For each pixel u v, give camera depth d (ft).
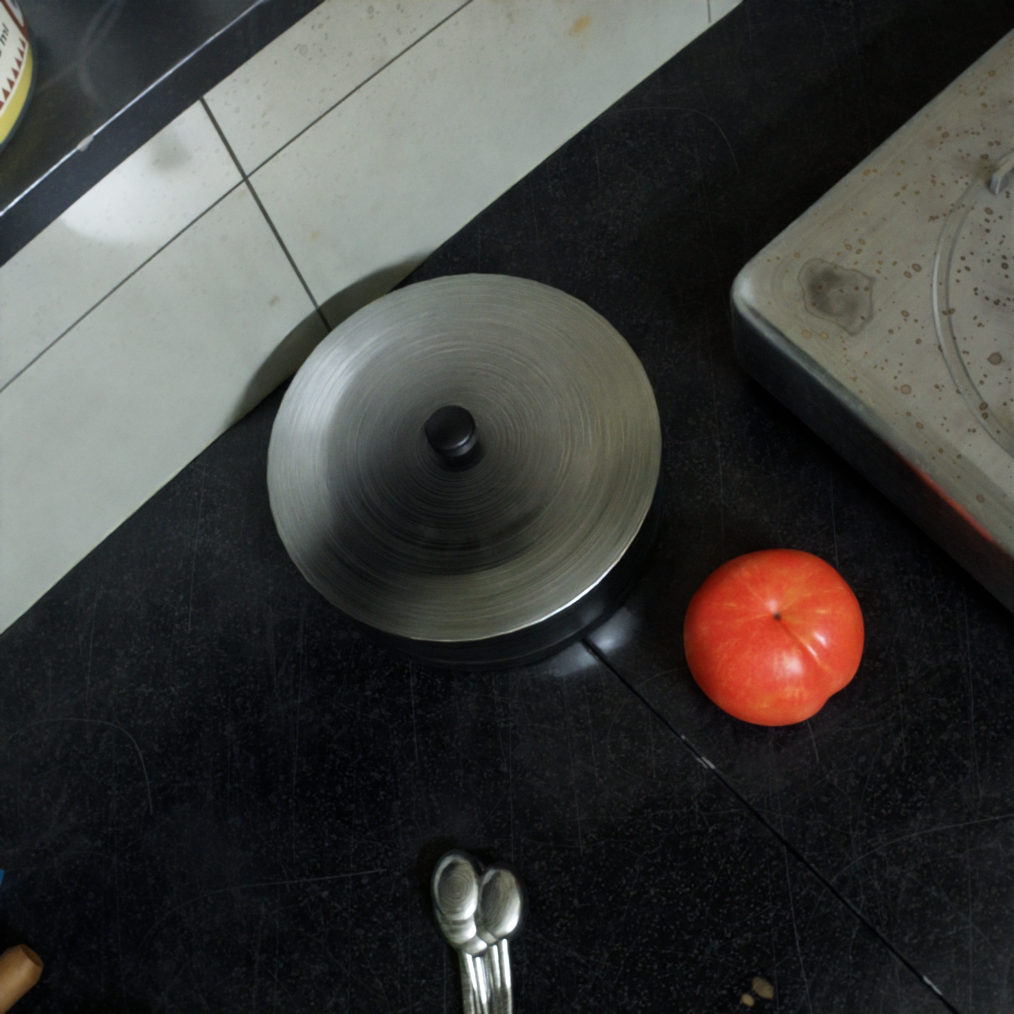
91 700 2.507
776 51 2.774
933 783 2.239
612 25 2.597
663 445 2.514
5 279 1.982
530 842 2.307
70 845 2.417
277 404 2.657
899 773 2.254
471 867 2.244
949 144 2.301
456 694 2.413
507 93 2.530
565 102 2.679
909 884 2.189
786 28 2.792
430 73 2.338
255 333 2.521
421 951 2.269
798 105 2.721
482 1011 2.198
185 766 2.438
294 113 2.177
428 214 2.635
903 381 2.166
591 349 2.350
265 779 2.409
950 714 2.274
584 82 2.673
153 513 2.618
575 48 2.571
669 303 2.609
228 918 2.333
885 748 2.272
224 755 2.435
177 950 2.325
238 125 2.107
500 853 2.308
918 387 2.158
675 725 2.340
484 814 2.334
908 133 2.318
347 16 2.097
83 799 2.444
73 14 1.418
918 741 2.267
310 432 2.371
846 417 2.202
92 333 2.207
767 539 2.426
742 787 2.287
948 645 2.314
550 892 2.273
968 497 2.087
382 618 2.248
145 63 1.373
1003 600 2.207
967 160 2.285
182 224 2.179
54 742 2.489
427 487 2.298
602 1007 2.195
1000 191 2.251
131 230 2.105
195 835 2.392
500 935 2.201
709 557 2.430
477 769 2.363
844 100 2.711
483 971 2.213
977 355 2.162
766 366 2.328
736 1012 2.161
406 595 2.248
